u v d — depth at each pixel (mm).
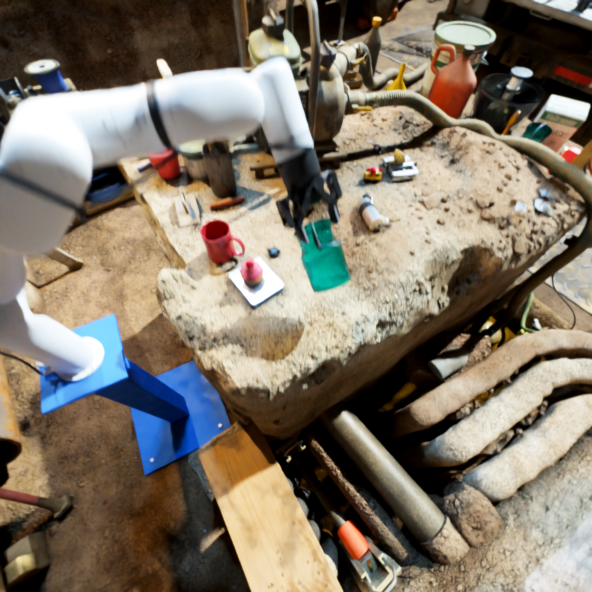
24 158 334
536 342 1219
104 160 422
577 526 804
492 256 872
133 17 2001
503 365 1162
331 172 565
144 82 2255
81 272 1978
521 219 902
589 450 1017
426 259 809
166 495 1343
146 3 1989
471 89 1239
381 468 1005
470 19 2838
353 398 1298
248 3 2302
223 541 1261
